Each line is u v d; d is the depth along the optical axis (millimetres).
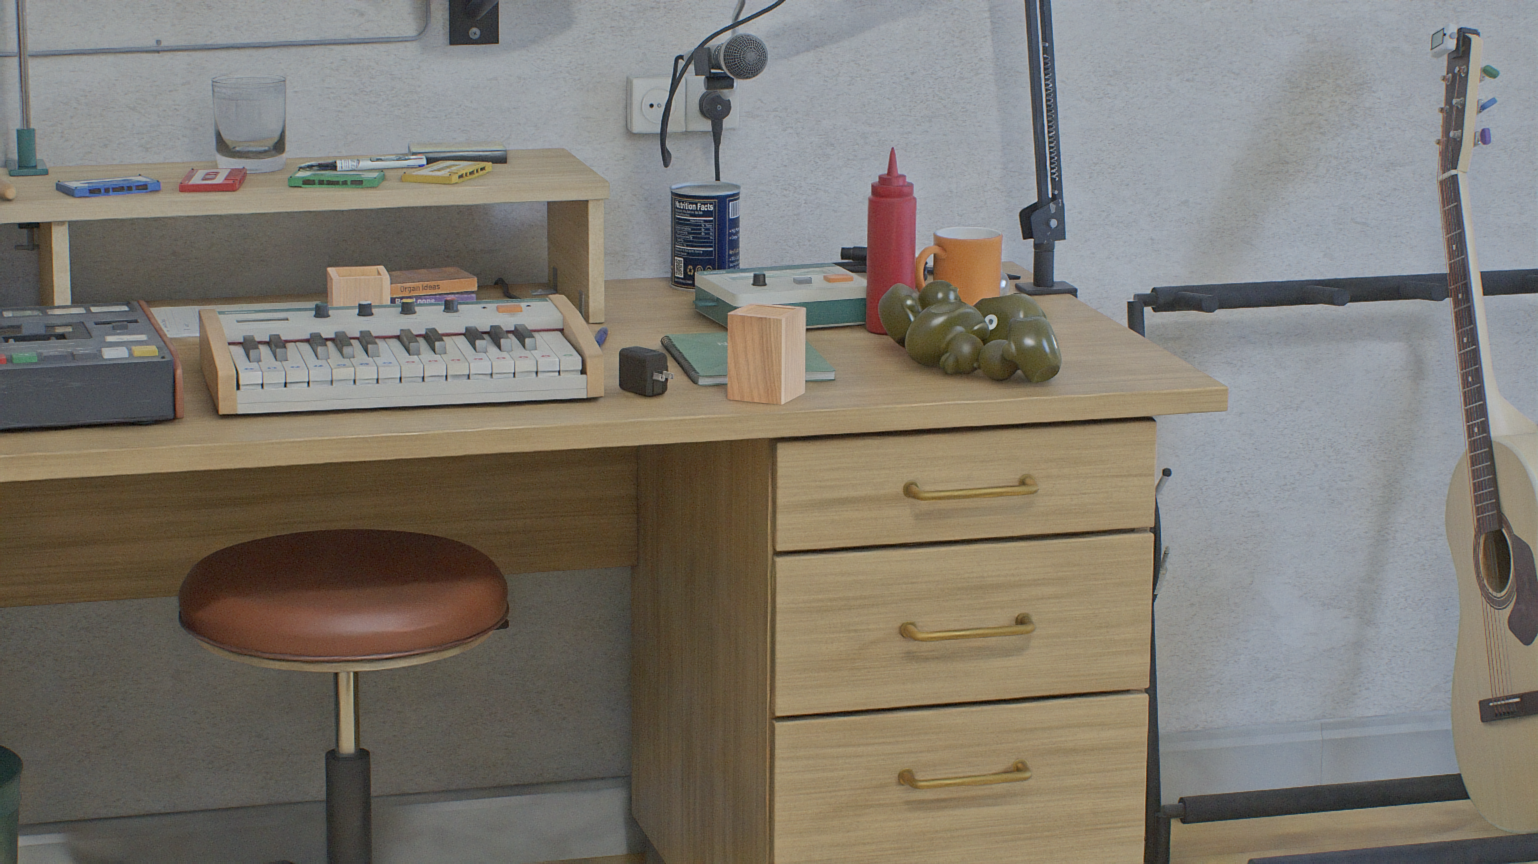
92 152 4330
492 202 4173
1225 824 4813
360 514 4409
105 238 4357
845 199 4580
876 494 3901
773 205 4558
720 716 4152
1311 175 4733
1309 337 4784
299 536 4203
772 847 3971
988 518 3940
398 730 4589
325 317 3957
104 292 4371
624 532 4499
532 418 3796
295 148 4390
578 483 4470
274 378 3789
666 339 4131
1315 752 4908
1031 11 4345
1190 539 4807
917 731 3976
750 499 3968
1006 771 4014
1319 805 4630
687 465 4238
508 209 4473
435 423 3773
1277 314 4765
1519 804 4526
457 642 3979
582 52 4452
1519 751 4517
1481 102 4591
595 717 4652
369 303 3967
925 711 3975
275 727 4547
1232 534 4820
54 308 3982
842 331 4215
